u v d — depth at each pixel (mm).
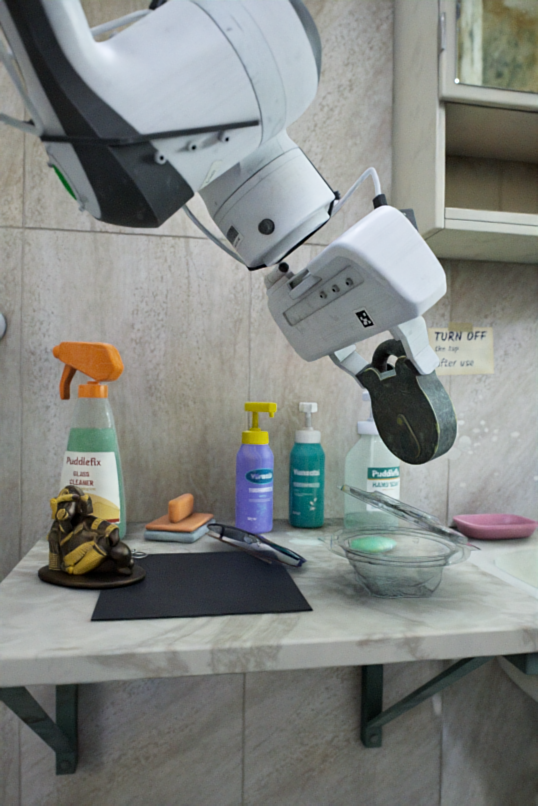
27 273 744
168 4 317
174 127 308
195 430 783
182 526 666
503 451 860
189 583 511
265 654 395
